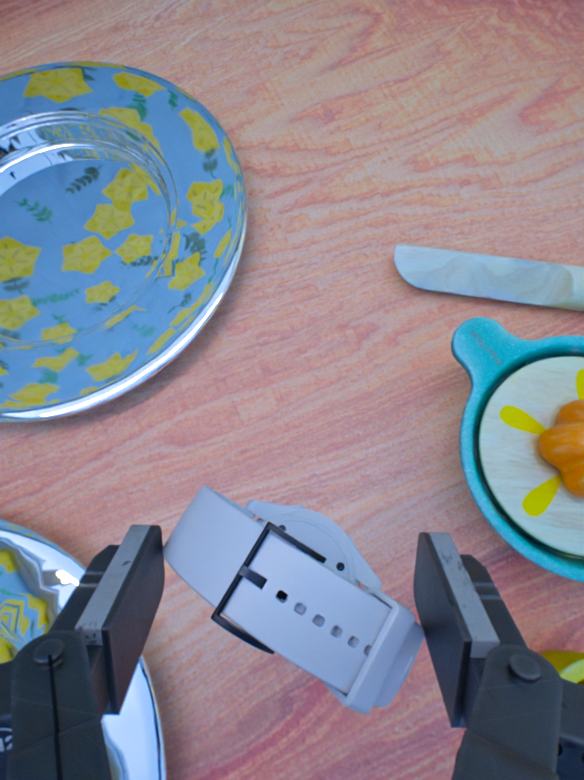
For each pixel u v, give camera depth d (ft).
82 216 1.162
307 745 0.830
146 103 1.149
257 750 0.833
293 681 0.859
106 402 1.030
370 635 0.362
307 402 0.998
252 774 0.824
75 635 0.308
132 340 0.980
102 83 1.175
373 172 1.142
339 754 0.823
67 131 1.193
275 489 0.954
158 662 0.883
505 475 0.784
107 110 1.155
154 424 1.009
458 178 1.121
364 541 0.915
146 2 1.350
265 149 1.183
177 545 0.408
